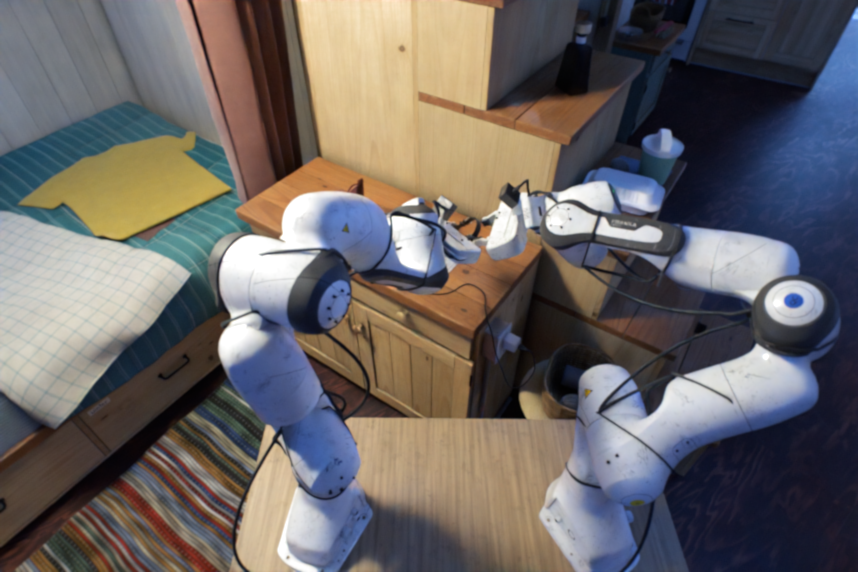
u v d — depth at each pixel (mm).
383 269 853
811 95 3886
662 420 813
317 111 1784
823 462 1845
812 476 1809
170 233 1915
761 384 758
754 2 3819
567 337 1714
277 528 1119
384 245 830
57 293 1656
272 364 691
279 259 668
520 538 1095
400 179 1739
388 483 1185
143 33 2396
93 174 2182
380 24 1413
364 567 1061
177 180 2139
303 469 835
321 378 2142
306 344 2076
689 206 2932
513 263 1467
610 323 1584
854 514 1715
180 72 2407
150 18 2290
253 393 713
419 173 1668
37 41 2319
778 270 804
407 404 1856
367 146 1739
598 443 859
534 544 1086
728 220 2836
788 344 731
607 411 876
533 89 1467
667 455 807
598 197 1032
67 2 2351
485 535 1101
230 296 699
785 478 1806
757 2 3809
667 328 1566
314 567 1054
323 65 1635
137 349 1723
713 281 864
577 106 1388
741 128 3551
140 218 1958
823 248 2658
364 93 1602
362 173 1839
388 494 1167
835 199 2954
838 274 2521
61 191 2097
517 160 1412
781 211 2884
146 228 1917
